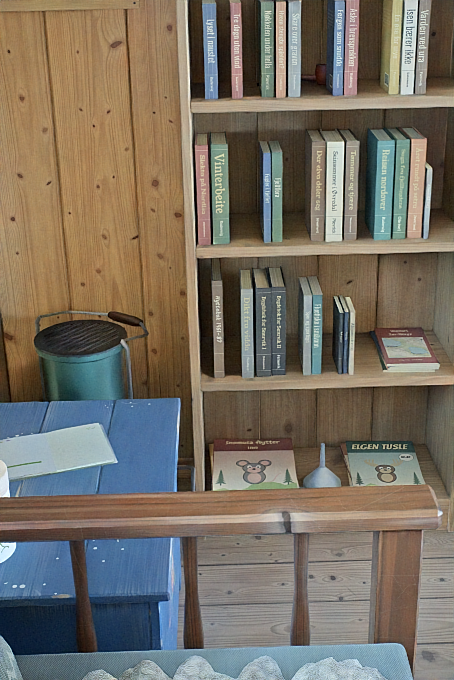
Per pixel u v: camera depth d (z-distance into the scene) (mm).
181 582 2116
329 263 2288
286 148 2179
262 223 2041
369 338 2321
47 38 2101
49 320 2356
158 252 2296
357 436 2472
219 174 1959
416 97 1881
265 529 1230
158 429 1850
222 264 2283
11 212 2249
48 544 1506
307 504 1247
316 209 1996
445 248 2002
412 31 1861
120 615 1415
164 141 2193
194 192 2051
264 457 2366
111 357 2108
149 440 1811
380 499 1255
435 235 2041
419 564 1271
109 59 2120
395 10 1853
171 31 2101
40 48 2111
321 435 2468
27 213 2251
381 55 1985
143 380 2430
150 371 2417
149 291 2334
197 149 1934
